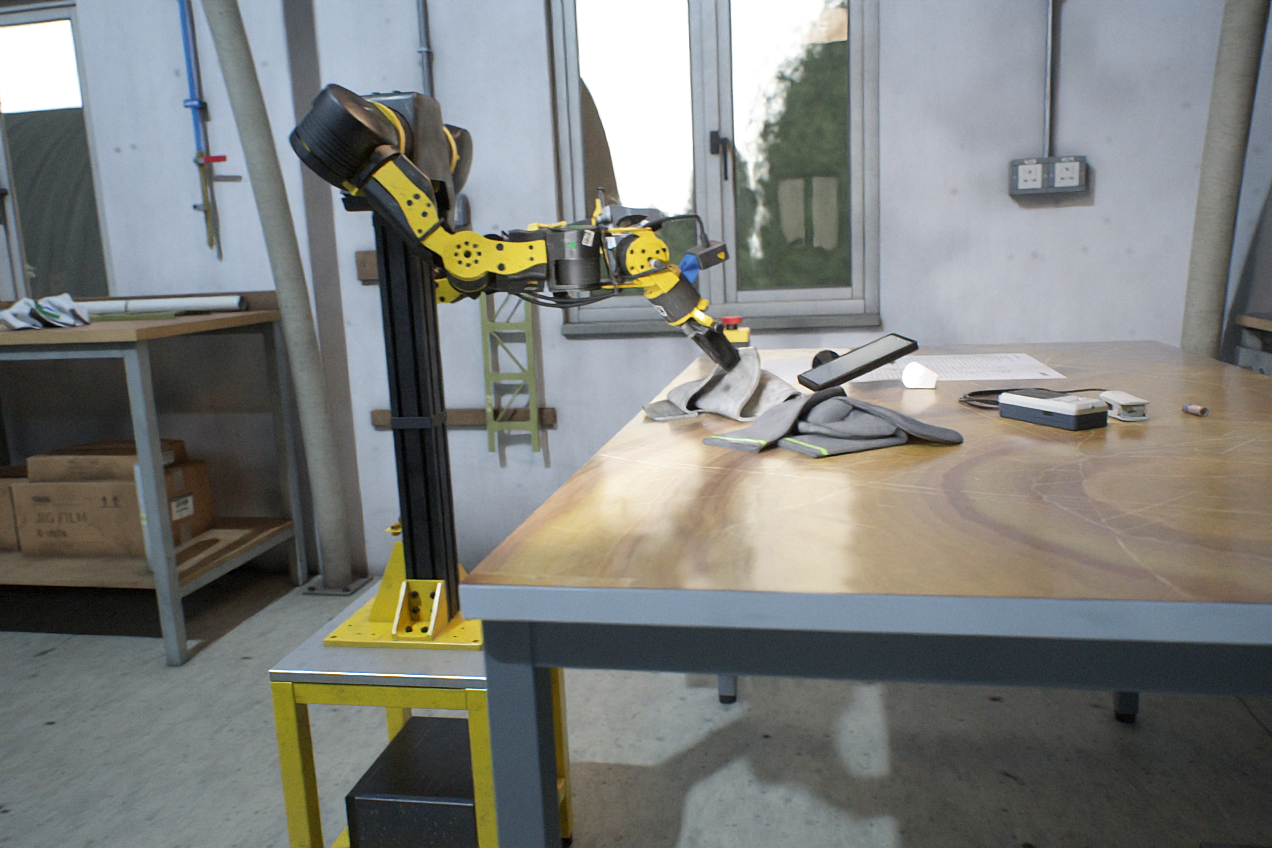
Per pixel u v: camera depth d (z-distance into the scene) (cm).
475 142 283.0
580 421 292.0
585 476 98.9
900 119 258.5
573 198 286.0
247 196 300.6
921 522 77.8
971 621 61.9
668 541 76.0
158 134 302.9
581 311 290.4
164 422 321.4
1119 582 62.7
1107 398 116.8
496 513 303.1
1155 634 59.8
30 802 189.4
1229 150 218.7
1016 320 261.8
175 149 302.7
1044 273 258.3
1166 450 98.2
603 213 153.8
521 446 297.4
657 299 122.8
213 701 229.6
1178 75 243.5
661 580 67.2
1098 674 61.9
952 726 201.6
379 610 144.5
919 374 143.8
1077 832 164.5
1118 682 61.8
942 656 63.7
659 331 279.7
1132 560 66.7
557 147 282.9
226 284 307.6
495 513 303.2
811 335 273.6
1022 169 250.2
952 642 63.4
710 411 130.0
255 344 309.4
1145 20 242.8
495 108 280.0
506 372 294.0
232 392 314.2
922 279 264.8
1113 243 253.6
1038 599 60.9
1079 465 93.7
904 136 259.1
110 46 300.8
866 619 63.2
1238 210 246.3
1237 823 164.9
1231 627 58.9
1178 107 244.8
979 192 257.9
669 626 67.1
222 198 302.5
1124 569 65.1
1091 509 79.1
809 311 276.9
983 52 251.6
